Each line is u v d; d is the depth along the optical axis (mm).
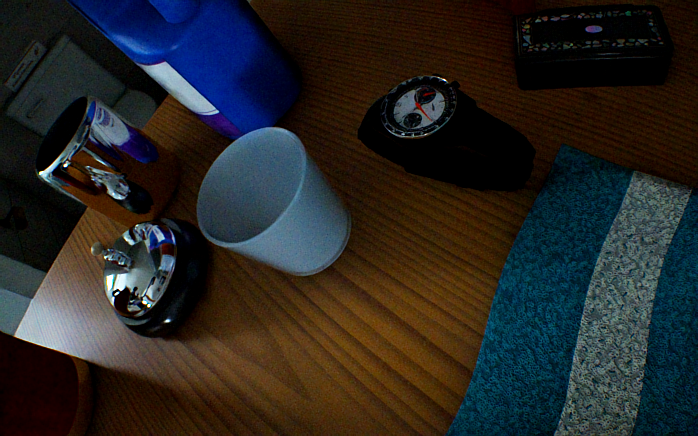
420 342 187
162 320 239
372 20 305
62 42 1296
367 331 200
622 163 181
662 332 140
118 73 1698
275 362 213
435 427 168
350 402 188
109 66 1650
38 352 234
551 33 198
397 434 173
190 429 216
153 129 375
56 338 310
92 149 232
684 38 190
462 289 190
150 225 252
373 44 291
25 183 1554
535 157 202
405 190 226
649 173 173
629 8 184
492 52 243
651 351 140
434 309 191
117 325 280
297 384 203
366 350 196
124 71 1716
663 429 125
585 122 198
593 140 192
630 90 193
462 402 161
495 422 152
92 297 308
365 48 293
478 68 242
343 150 257
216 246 268
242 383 216
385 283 208
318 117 280
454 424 159
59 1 1345
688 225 150
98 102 252
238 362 223
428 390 176
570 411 144
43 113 1360
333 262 225
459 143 169
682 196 155
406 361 186
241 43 236
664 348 138
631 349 144
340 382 194
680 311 140
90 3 204
